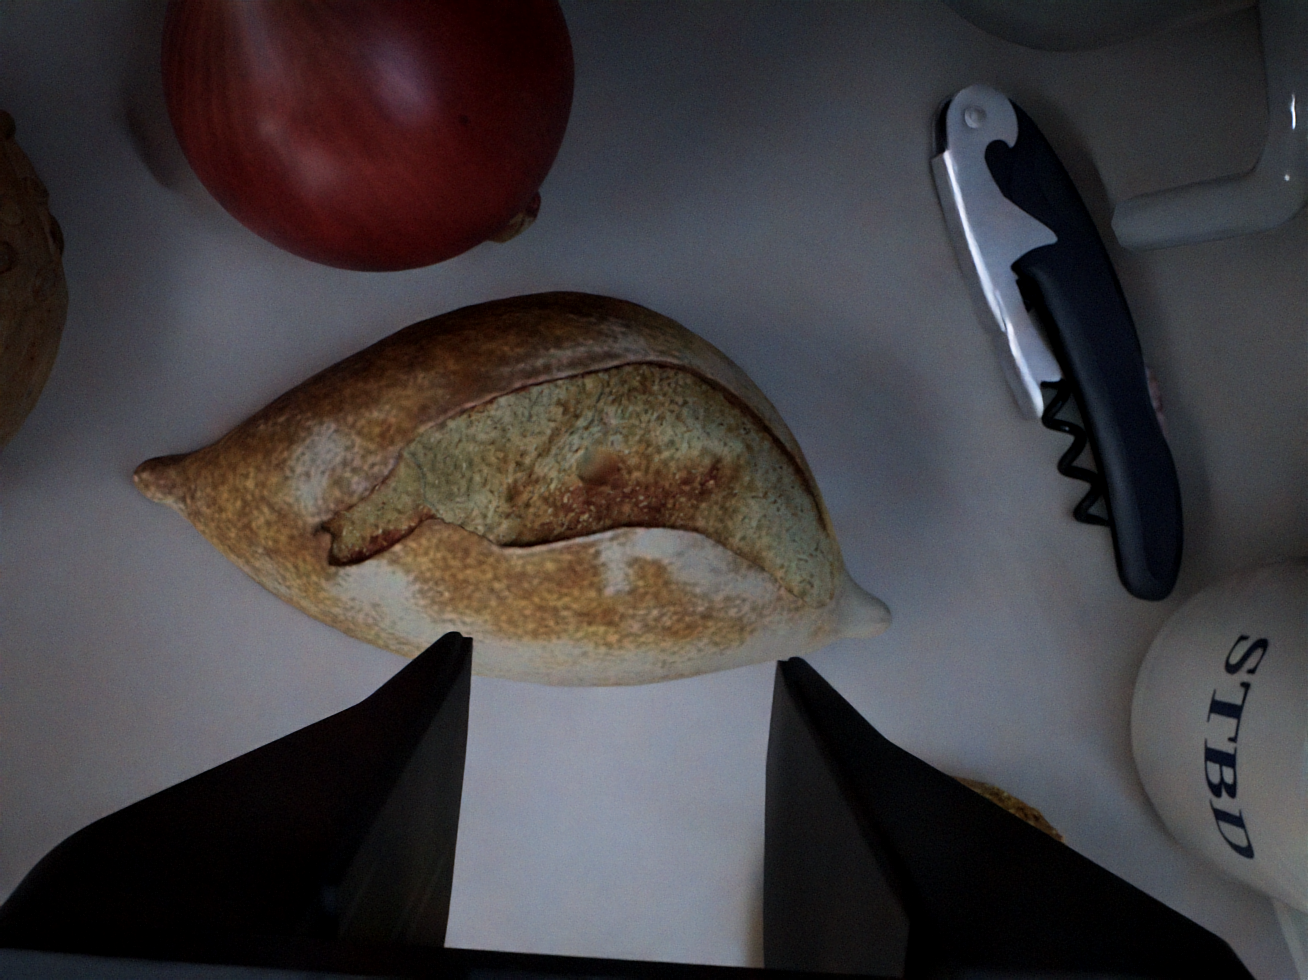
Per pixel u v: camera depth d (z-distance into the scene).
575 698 0.382
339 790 0.134
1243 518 0.416
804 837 0.162
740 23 0.364
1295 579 0.375
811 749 0.160
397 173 0.291
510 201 0.314
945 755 0.407
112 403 0.344
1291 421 0.415
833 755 0.156
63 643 0.351
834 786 0.150
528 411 0.319
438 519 0.317
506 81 0.292
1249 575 0.393
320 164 0.287
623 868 0.392
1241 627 0.374
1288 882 0.363
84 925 0.107
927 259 0.384
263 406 0.353
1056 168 0.376
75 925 0.106
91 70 0.330
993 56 0.380
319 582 0.327
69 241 0.336
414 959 0.107
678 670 0.352
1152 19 0.388
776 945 0.173
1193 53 0.392
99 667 0.354
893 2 0.371
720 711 0.391
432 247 0.313
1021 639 0.407
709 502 0.332
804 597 0.356
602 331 0.327
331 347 0.354
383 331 0.357
